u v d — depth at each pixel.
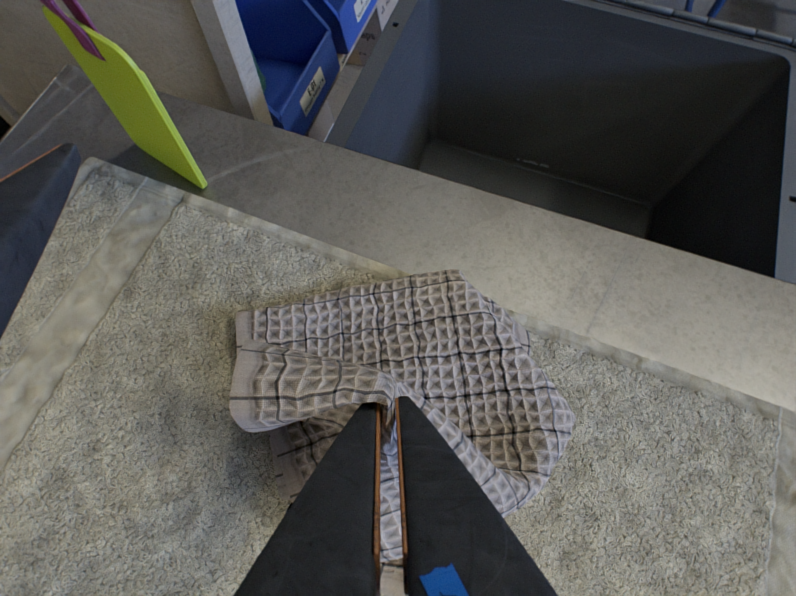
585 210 0.940
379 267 0.336
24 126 0.382
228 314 0.322
